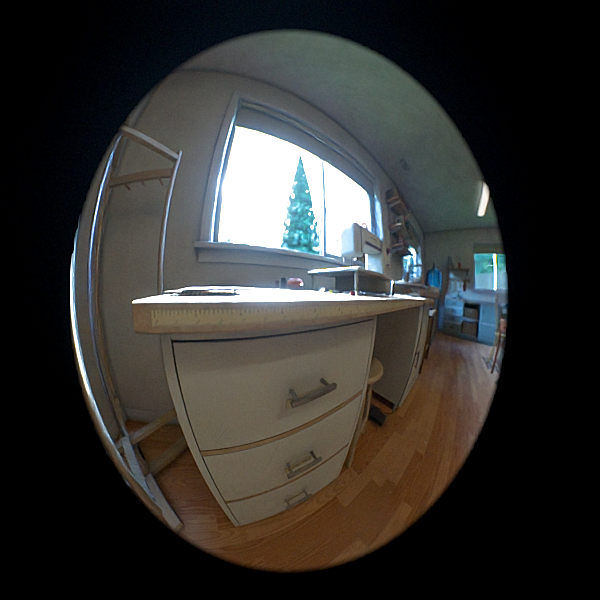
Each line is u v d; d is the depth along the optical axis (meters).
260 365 0.197
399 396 0.712
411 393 0.841
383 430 0.616
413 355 0.660
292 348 0.220
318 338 0.242
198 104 0.429
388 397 0.796
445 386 0.721
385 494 0.268
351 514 0.243
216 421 0.169
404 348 0.729
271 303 0.156
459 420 0.353
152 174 0.329
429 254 2.652
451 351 1.260
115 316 0.388
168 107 0.325
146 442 0.350
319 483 0.331
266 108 0.661
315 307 0.184
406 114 0.538
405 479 0.283
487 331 0.916
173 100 0.323
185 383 0.147
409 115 0.528
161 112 0.312
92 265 0.242
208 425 0.163
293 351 0.221
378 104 0.601
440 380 0.828
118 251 0.374
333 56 0.322
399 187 1.634
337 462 0.356
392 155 1.124
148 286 0.496
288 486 0.258
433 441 0.371
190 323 0.117
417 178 1.254
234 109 0.549
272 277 0.816
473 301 1.284
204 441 0.159
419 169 1.085
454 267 1.956
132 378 0.441
